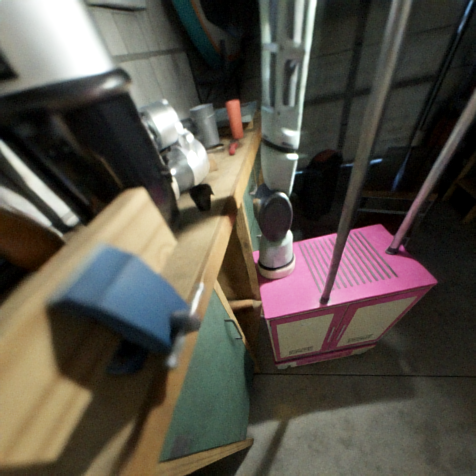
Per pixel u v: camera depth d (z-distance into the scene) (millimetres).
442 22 1742
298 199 2353
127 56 725
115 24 672
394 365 1093
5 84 197
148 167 307
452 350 1092
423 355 1100
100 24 620
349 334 827
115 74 237
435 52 1879
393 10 184
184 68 1099
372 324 774
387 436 915
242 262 1009
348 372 1109
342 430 955
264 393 1111
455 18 1722
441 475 813
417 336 1168
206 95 1379
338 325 738
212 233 412
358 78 2042
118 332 177
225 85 1760
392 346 1156
